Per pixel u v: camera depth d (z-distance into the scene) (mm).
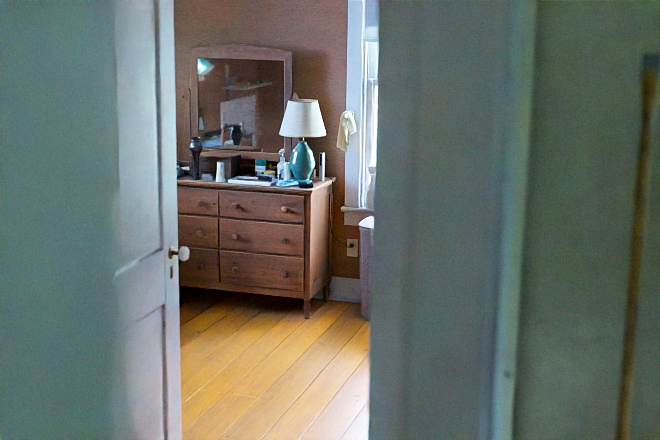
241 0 6018
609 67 1859
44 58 302
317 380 4876
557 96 1899
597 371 1982
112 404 360
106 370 354
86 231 334
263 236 5772
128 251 3198
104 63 336
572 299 1969
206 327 5647
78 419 338
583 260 1946
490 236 1493
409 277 1557
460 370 1551
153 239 3375
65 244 322
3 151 286
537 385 2026
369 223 5716
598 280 1945
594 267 1943
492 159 1469
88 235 335
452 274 1524
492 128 1460
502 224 1494
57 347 322
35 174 302
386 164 2012
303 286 5760
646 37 1828
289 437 4230
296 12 5927
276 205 5707
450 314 1538
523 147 1831
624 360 1872
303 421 4394
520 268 1953
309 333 5570
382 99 1987
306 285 5761
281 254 5770
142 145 3242
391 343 2088
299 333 5567
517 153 1742
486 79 1448
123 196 3136
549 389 2020
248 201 5757
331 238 6101
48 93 306
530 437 2054
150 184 3322
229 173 5864
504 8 1421
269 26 5997
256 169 5934
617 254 1924
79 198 328
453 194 1498
